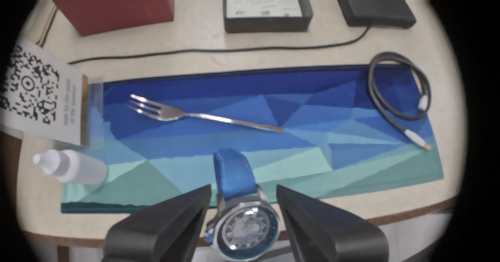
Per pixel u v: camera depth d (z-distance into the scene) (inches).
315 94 10.52
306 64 11.15
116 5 10.46
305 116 10.15
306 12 11.61
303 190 9.06
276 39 11.69
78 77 9.89
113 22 11.52
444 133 9.82
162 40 11.78
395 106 10.30
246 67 11.12
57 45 11.98
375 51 11.45
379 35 11.84
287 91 10.58
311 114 10.18
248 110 10.28
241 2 12.47
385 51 11.19
